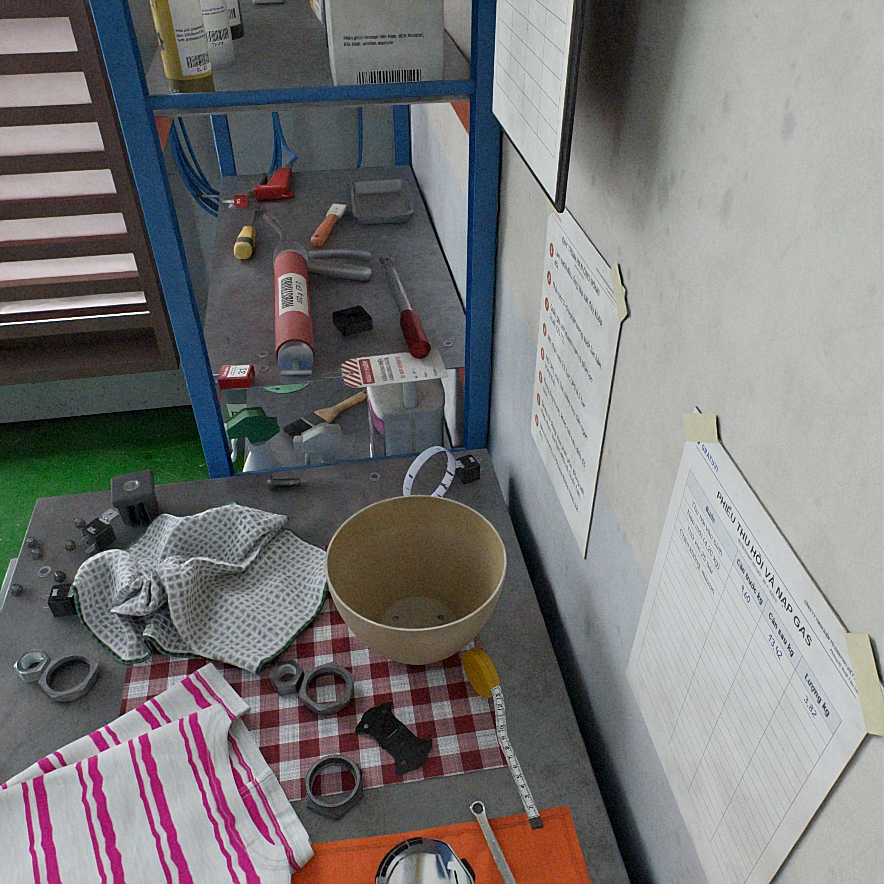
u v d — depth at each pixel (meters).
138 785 0.727
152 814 0.708
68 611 0.885
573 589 0.845
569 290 0.741
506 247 0.981
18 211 1.986
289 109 0.914
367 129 2.148
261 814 0.713
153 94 0.955
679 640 0.573
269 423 1.323
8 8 1.718
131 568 0.885
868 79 0.324
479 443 1.226
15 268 2.116
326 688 0.816
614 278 0.623
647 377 0.584
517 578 0.930
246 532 0.941
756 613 0.458
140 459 2.394
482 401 1.176
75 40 1.758
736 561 0.475
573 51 0.507
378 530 0.872
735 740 0.502
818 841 0.423
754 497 0.446
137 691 0.814
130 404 2.567
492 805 0.723
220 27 1.015
